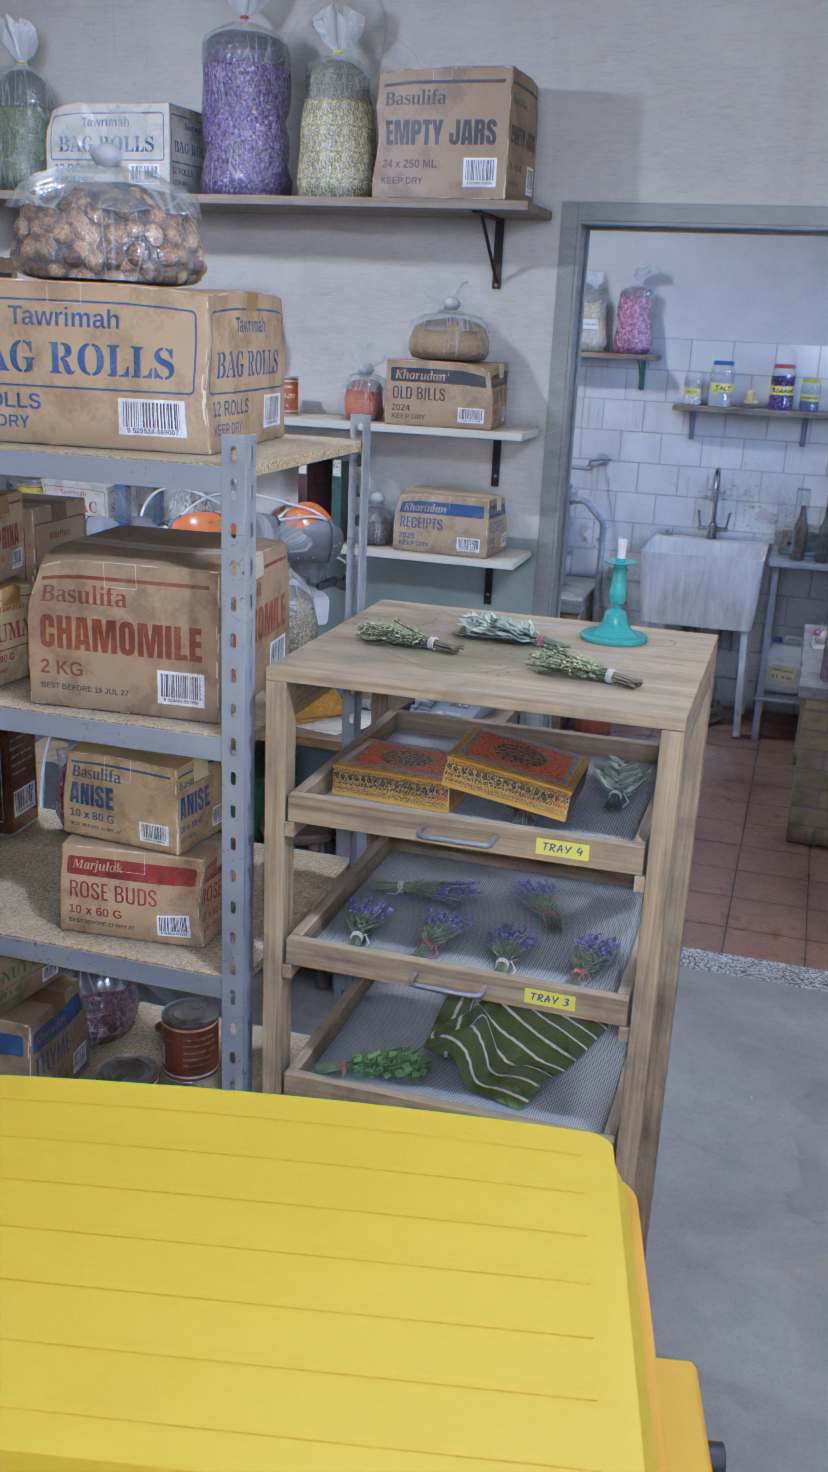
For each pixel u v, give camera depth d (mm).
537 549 3742
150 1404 1100
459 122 3209
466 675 1765
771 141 3280
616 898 2136
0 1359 1139
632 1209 1488
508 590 3803
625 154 3387
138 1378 1126
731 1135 3149
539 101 3411
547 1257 1298
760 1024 3662
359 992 2209
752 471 6416
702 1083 3361
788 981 3914
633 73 3328
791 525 6263
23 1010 2180
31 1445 1055
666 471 6536
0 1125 1469
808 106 3235
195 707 1868
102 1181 1375
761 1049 3534
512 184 3258
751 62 3244
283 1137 1465
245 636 1759
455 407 3474
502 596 3814
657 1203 2891
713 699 6788
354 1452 1062
